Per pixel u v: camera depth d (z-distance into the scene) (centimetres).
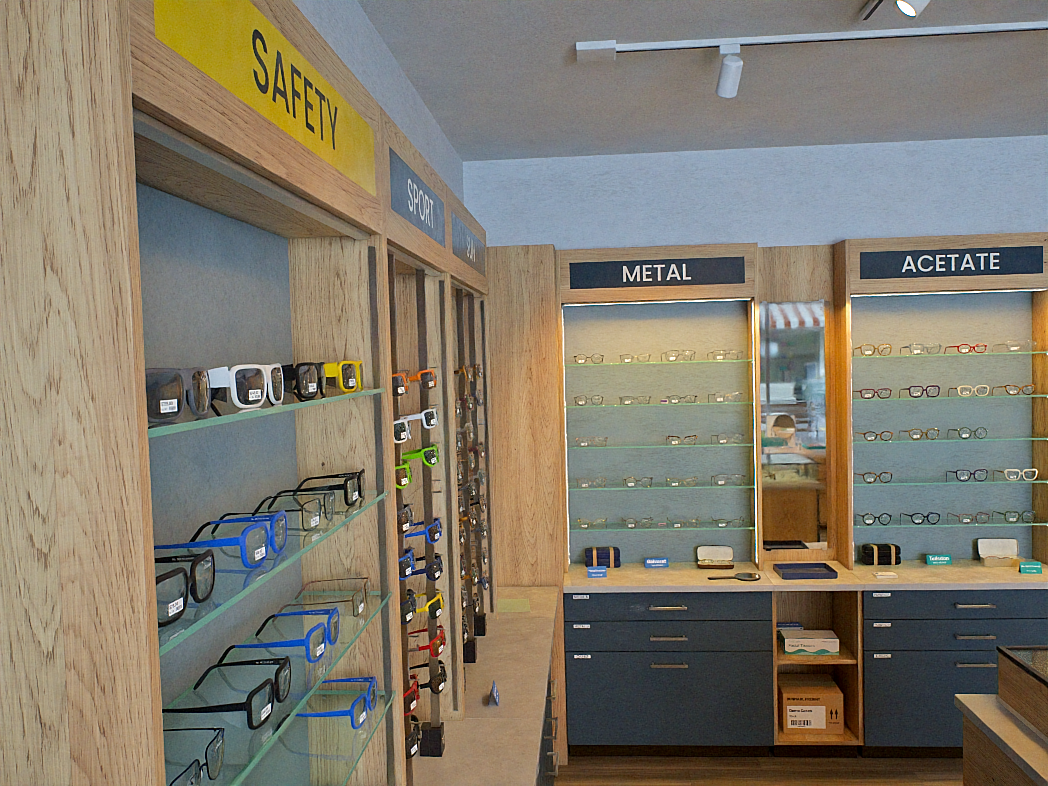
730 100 319.0
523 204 406.2
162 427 75.0
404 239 175.5
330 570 160.2
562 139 370.5
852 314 394.8
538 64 273.3
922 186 392.0
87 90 68.7
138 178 103.0
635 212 402.4
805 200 396.3
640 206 402.1
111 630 70.8
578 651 374.7
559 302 387.1
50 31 68.7
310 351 158.4
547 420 368.3
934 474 395.5
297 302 158.2
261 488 142.1
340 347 158.0
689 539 405.6
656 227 402.0
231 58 90.4
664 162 400.3
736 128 360.1
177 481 113.2
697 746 379.0
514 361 368.2
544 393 367.8
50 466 70.5
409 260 191.2
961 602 360.6
